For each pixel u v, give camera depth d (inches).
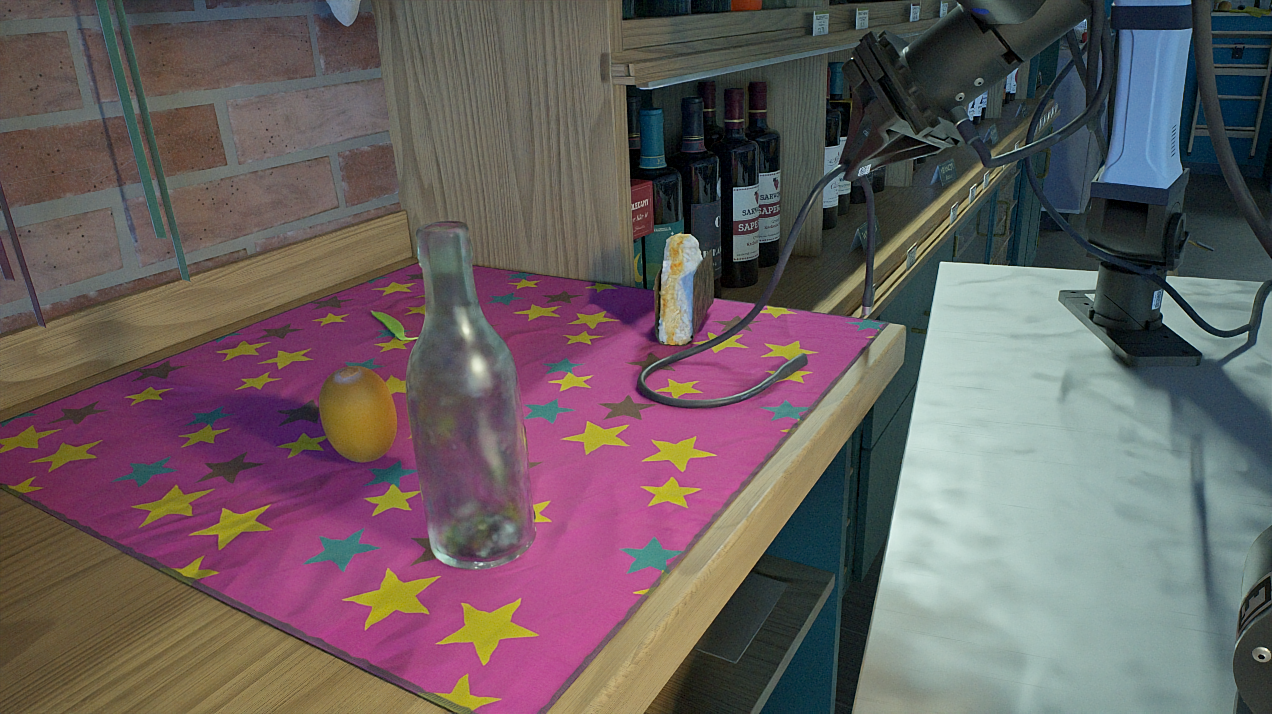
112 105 29.84
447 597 17.71
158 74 31.01
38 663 16.33
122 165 30.47
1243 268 146.60
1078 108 164.22
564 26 34.21
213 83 32.95
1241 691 11.71
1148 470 24.51
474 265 40.84
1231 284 39.08
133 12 29.88
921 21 69.43
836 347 29.28
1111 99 32.16
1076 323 35.45
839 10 55.43
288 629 16.95
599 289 36.46
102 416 26.89
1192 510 22.51
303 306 36.21
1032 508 23.06
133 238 31.24
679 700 29.47
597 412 25.44
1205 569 20.20
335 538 19.90
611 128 34.76
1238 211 183.06
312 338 32.51
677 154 47.44
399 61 39.27
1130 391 29.32
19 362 28.00
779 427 24.00
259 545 19.75
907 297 65.30
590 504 20.78
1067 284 40.11
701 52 38.73
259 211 35.62
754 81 54.11
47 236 28.64
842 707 60.34
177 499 21.90
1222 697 16.50
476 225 40.35
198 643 16.75
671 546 19.01
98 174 29.79
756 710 29.28
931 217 68.55
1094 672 17.38
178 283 32.51
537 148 36.99
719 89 58.18
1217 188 204.22
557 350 30.16
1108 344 32.92
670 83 36.59
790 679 38.93
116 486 22.67
